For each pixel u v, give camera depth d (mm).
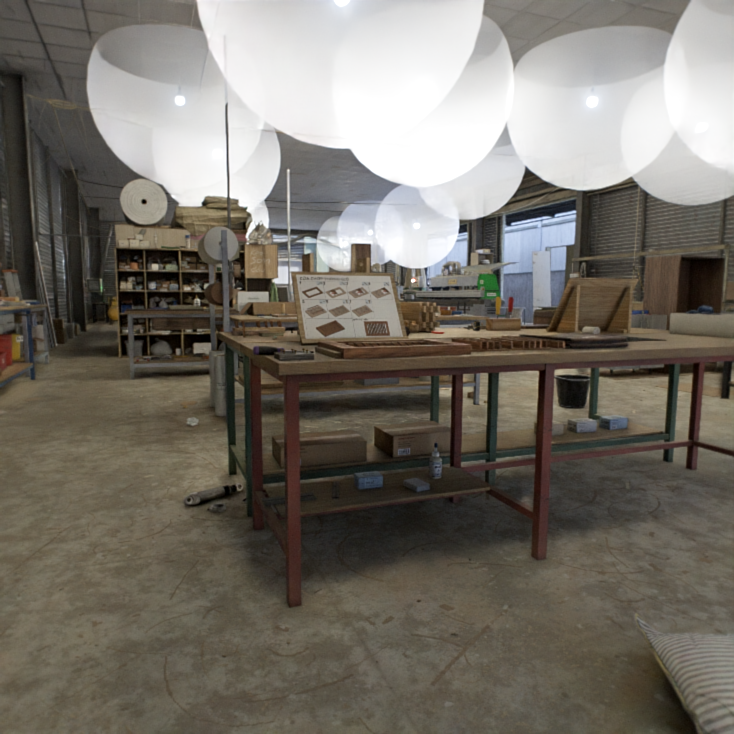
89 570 2047
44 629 1684
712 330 2882
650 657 1564
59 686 1439
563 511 2630
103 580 1976
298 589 1809
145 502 2724
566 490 2917
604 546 2261
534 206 15367
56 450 3634
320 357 1825
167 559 2135
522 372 7509
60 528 2416
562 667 1520
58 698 1396
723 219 10526
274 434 4078
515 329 3350
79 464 3334
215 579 1986
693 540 2321
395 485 2425
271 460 2788
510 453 3015
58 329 11663
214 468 3267
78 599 1851
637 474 3186
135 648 1595
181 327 6870
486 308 14230
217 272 9534
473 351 2032
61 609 1792
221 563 2105
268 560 2130
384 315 2431
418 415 4753
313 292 2366
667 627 1707
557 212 17990
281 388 4736
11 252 8896
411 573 2034
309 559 2140
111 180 16683
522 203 15769
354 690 1428
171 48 7780
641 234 12244
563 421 4544
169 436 4008
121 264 9217
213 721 1322
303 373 1692
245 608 1802
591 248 13778
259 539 2314
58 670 1500
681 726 1312
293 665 1524
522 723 1320
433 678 1474
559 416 4735
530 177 15361
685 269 7854
